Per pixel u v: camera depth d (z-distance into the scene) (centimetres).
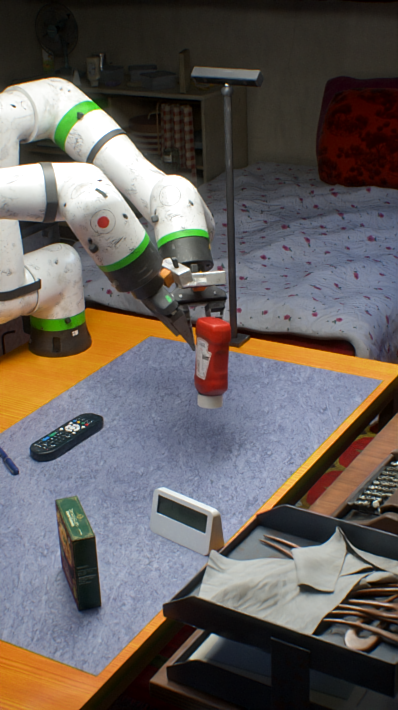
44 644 162.7
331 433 221.2
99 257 187.5
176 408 234.3
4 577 179.0
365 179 502.1
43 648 161.8
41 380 250.4
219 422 227.5
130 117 589.1
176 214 211.4
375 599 149.1
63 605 171.4
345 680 134.4
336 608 147.6
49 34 582.8
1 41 584.1
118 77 593.9
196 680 149.0
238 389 241.9
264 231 451.7
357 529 157.7
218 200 508.2
